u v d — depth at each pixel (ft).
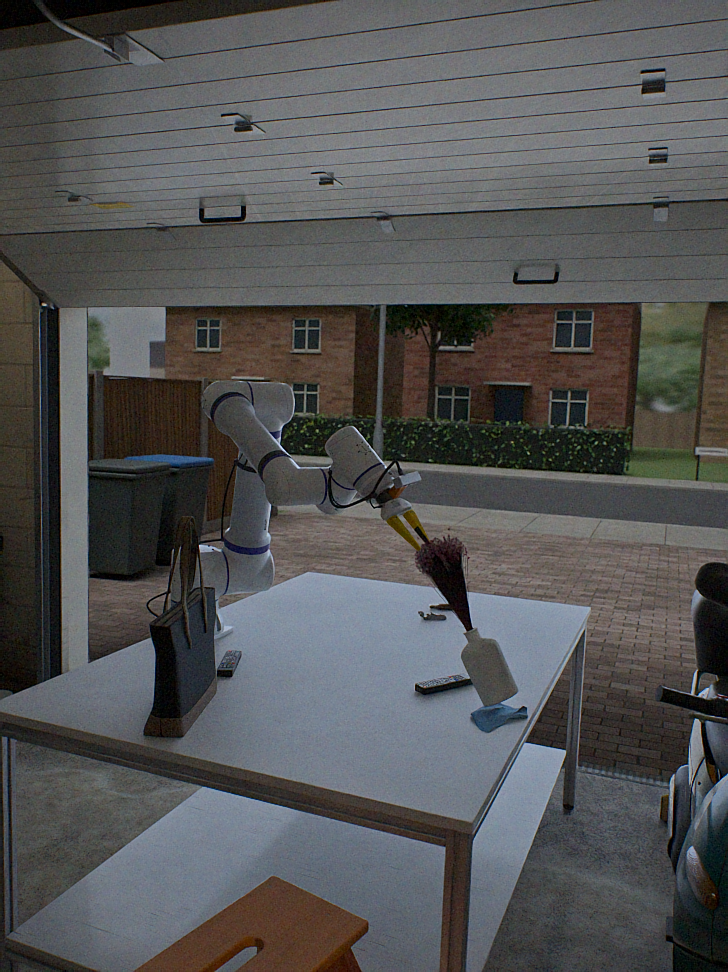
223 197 9.466
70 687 7.401
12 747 6.983
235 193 9.256
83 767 11.932
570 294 10.751
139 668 7.969
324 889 7.907
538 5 4.641
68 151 7.837
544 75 5.627
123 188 9.206
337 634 9.340
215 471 32.428
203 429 31.106
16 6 6.089
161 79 5.941
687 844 5.917
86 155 7.947
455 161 7.722
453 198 9.138
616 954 8.265
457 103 6.215
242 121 6.758
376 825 5.574
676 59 5.295
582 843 10.336
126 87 6.123
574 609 10.859
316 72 5.714
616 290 10.485
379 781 5.794
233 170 8.303
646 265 9.949
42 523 14.468
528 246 10.087
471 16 4.802
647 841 10.438
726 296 10.148
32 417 14.565
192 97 6.283
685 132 6.688
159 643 6.201
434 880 8.118
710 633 9.014
